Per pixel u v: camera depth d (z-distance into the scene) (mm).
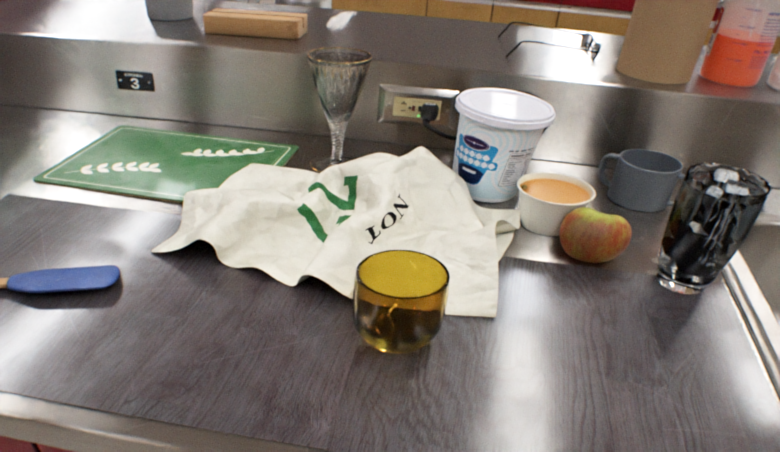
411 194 734
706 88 872
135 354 537
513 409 506
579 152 929
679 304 642
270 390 511
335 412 494
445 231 696
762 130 858
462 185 769
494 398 516
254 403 497
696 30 829
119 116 1018
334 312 603
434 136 952
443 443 472
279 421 483
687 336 598
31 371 511
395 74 900
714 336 599
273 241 697
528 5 2919
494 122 725
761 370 559
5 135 933
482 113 729
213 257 673
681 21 819
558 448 473
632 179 799
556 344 579
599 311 626
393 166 724
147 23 1032
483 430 485
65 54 964
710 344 588
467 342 575
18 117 998
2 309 578
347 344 564
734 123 859
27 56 977
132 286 621
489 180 789
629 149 839
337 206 741
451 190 754
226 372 525
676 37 833
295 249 692
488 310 605
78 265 647
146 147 905
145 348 545
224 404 494
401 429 482
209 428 472
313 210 712
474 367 547
